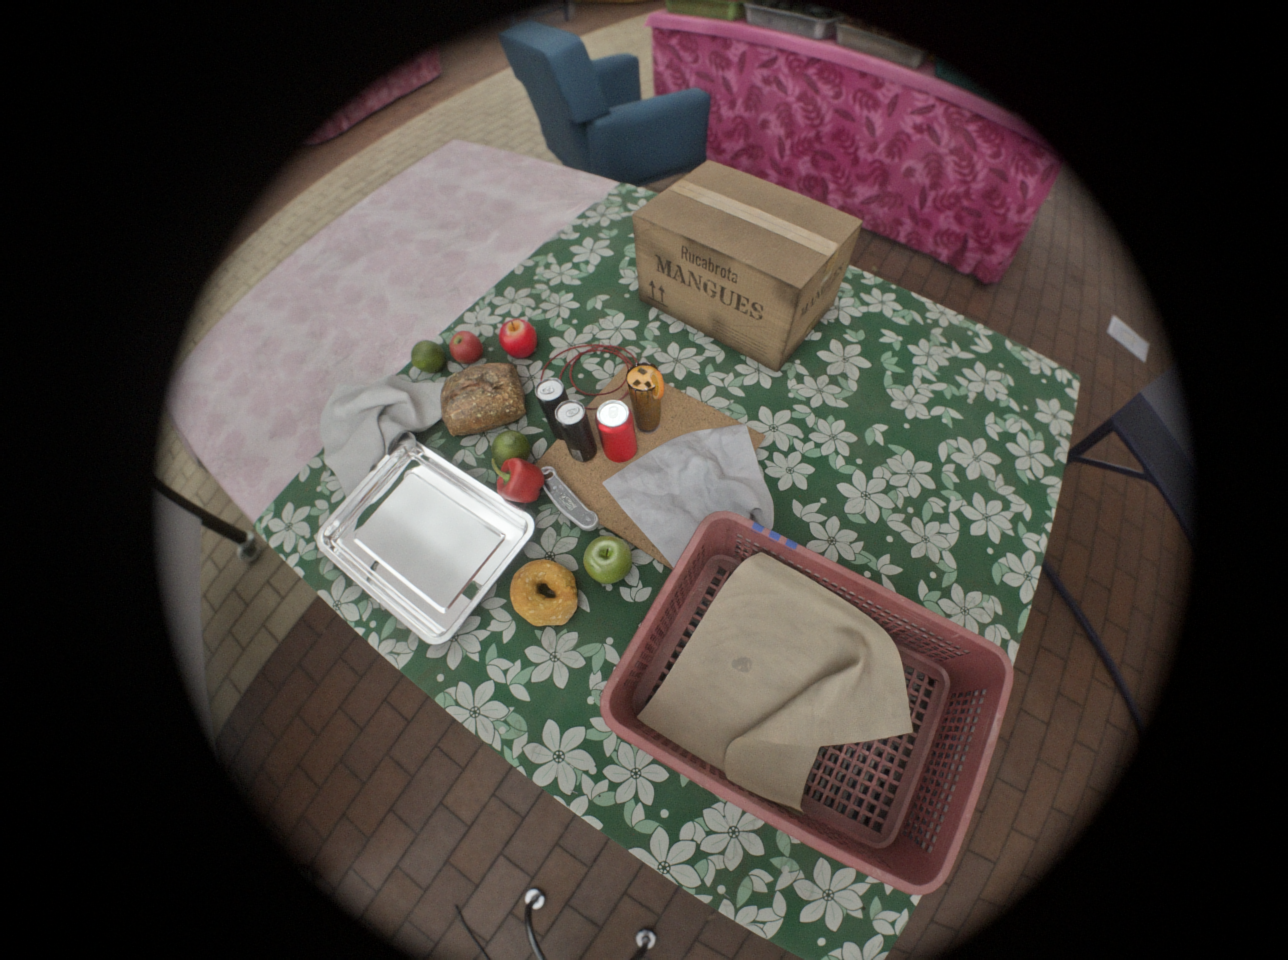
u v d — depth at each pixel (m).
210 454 0.897
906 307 1.054
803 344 1.000
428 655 0.724
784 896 0.582
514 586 0.724
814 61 1.809
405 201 1.276
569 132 1.756
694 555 0.598
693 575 0.644
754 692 0.615
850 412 0.922
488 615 0.752
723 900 0.582
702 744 0.580
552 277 1.096
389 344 1.015
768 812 0.460
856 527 0.816
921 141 1.861
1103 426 1.166
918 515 0.826
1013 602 0.755
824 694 0.592
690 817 0.629
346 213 1.270
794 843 0.612
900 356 0.987
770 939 0.559
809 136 2.132
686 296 0.948
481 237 1.178
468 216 1.224
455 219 1.220
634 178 1.961
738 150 2.393
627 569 0.737
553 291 1.075
